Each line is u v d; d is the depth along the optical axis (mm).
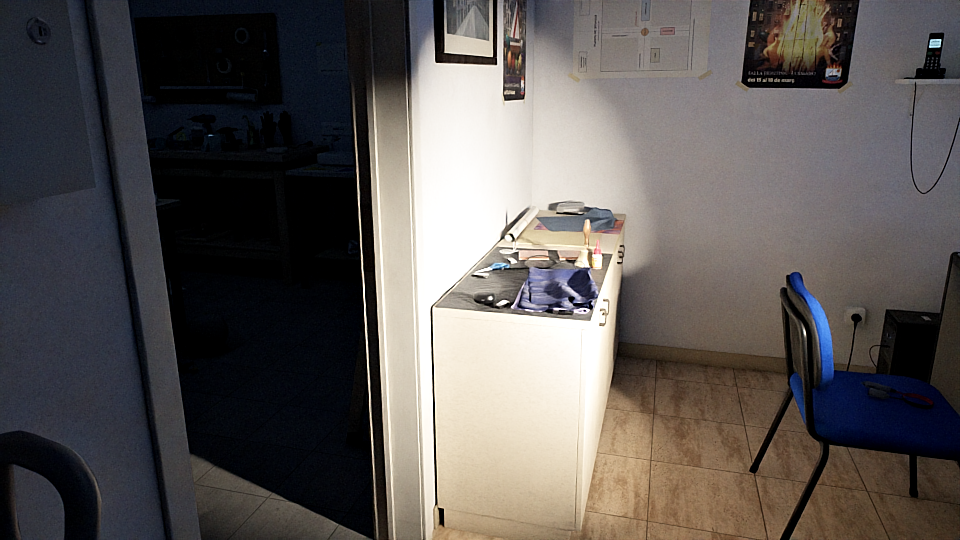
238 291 4426
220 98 4959
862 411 1912
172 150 4545
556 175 3234
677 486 2306
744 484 2314
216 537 2066
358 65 1669
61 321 737
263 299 4265
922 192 2823
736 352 3212
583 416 1876
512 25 2666
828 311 3049
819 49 2792
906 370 2811
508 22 2600
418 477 1939
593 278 2171
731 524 2110
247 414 2816
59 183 638
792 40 2811
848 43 2758
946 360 2550
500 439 1966
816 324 1779
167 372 886
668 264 3194
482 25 2219
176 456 914
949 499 2226
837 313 3040
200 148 4616
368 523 2126
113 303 806
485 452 1992
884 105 2780
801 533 2066
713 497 2245
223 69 4891
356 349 3477
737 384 3057
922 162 2795
